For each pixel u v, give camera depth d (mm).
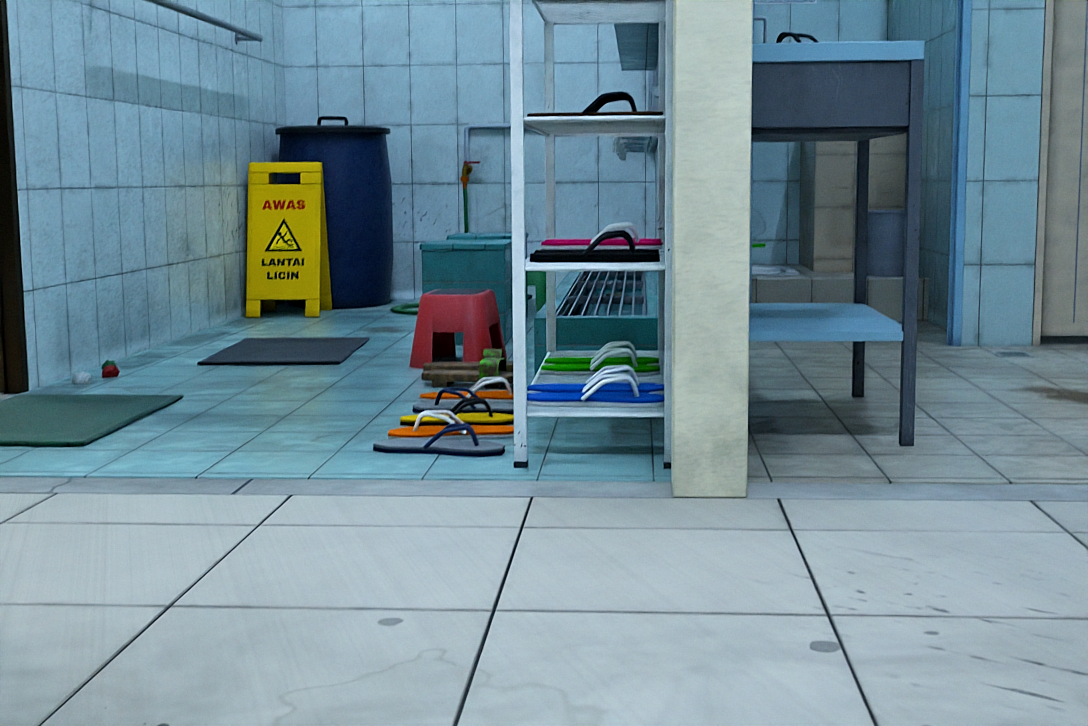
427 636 1568
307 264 5221
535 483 2349
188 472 2447
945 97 4704
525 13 5786
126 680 1436
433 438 2579
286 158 5511
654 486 2319
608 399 2504
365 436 2777
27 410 3091
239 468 2477
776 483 2335
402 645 1538
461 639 1557
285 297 5210
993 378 3502
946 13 4690
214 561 1886
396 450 2600
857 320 2820
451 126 5869
